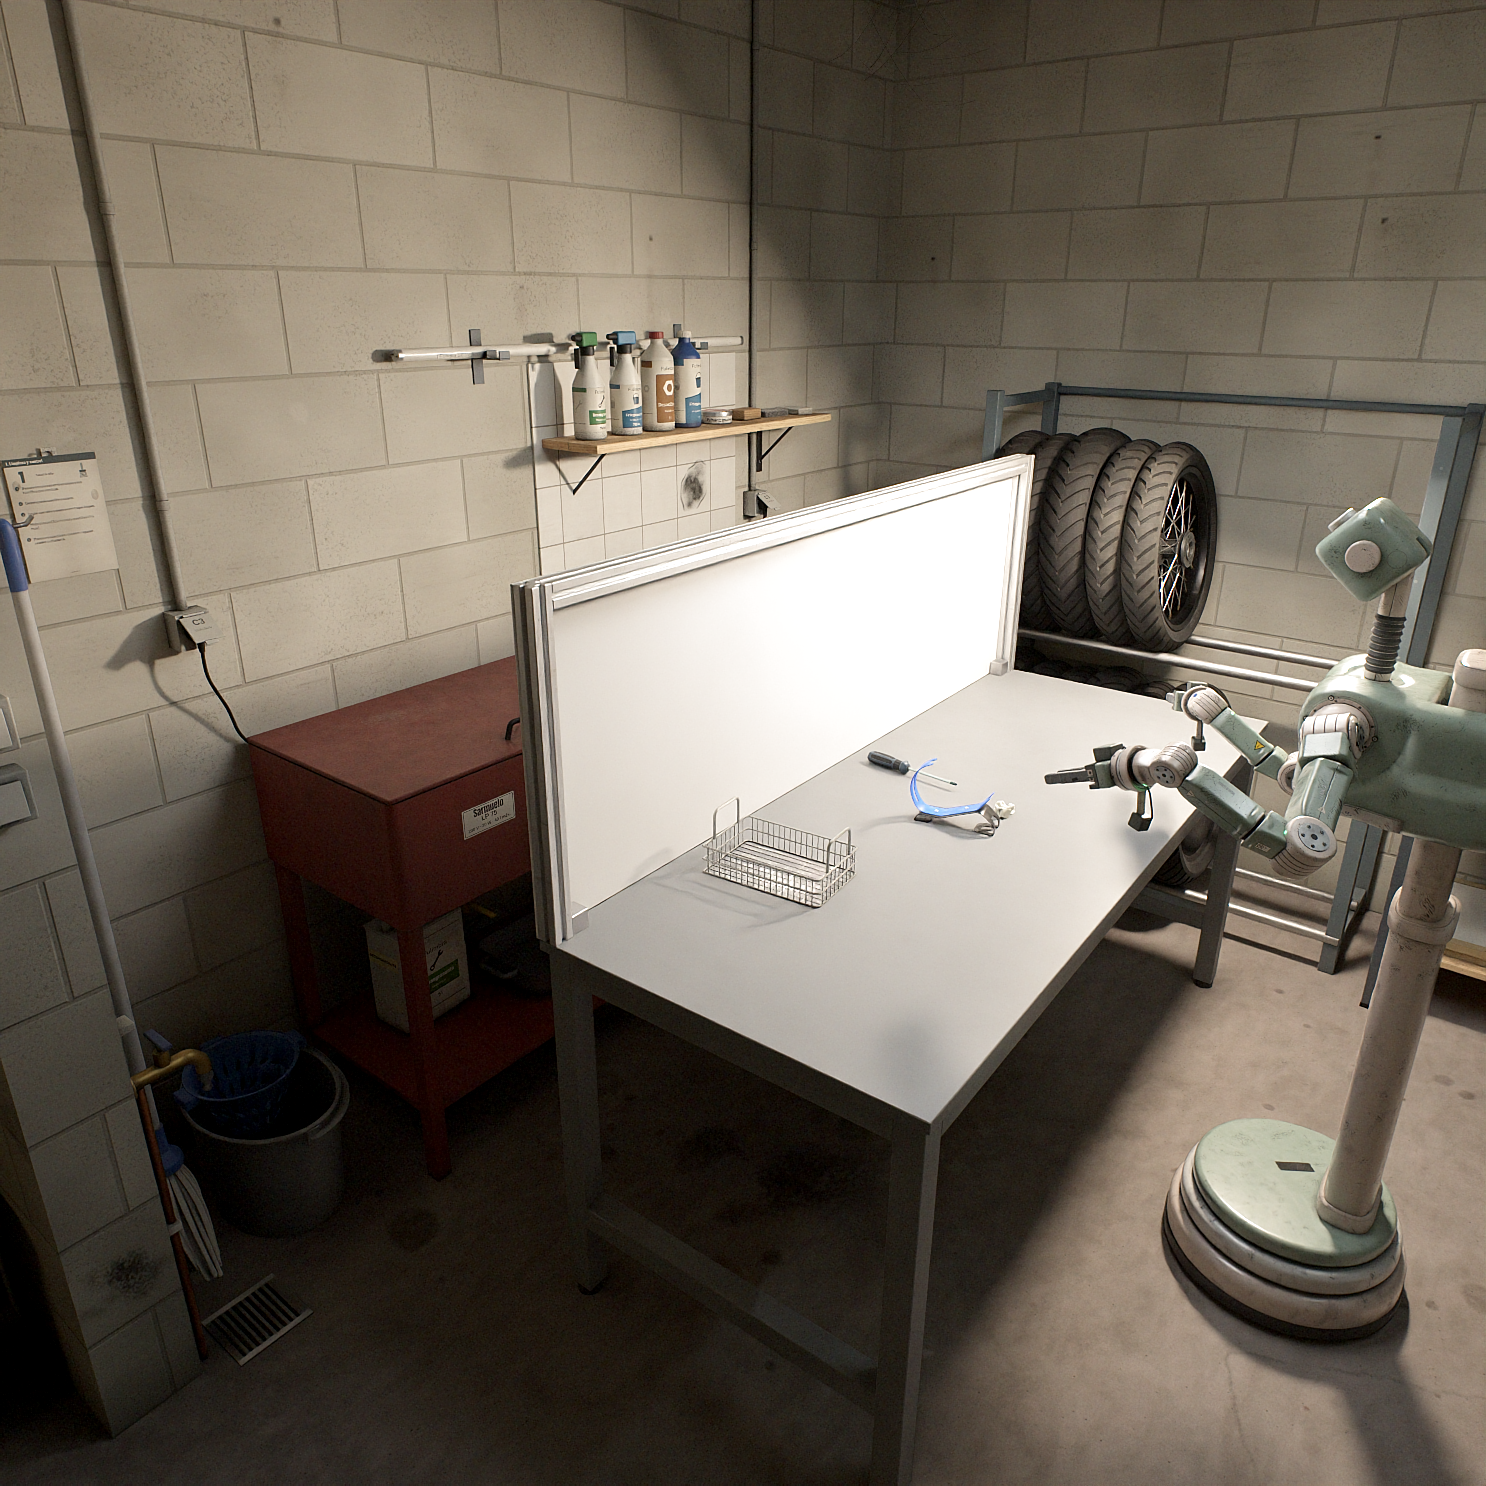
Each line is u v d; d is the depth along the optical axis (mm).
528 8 2431
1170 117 3091
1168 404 3313
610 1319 2019
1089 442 3049
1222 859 2855
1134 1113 2533
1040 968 1729
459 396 2521
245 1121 2205
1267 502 3221
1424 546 1686
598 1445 1798
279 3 2018
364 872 2115
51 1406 1858
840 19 3272
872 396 3875
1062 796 2325
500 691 2532
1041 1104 2560
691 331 3075
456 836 2131
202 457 2096
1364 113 2817
